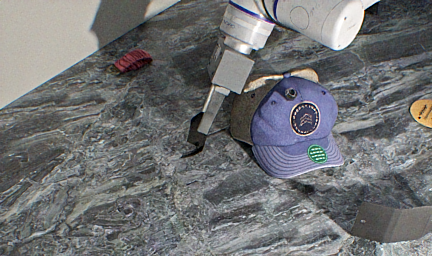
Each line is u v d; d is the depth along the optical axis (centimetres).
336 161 153.5
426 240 145.2
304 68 156.3
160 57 175.2
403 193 153.5
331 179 153.8
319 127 153.3
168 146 154.7
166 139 156.1
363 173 156.2
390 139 164.7
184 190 146.7
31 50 155.2
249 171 152.5
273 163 151.8
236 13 144.7
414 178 157.0
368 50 187.4
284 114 149.6
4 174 143.9
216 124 161.3
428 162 161.0
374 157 160.0
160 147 154.3
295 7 138.5
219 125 161.2
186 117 161.7
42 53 158.5
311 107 150.9
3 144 149.4
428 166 160.1
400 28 196.2
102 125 156.7
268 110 149.2
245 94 153.9
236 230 141.1
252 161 154.7
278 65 178.6
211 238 139.1
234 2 144.9
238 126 155.2
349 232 144.2
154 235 137.9
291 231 142.6
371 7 200.2
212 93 152.3
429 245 144.4
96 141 153.2
